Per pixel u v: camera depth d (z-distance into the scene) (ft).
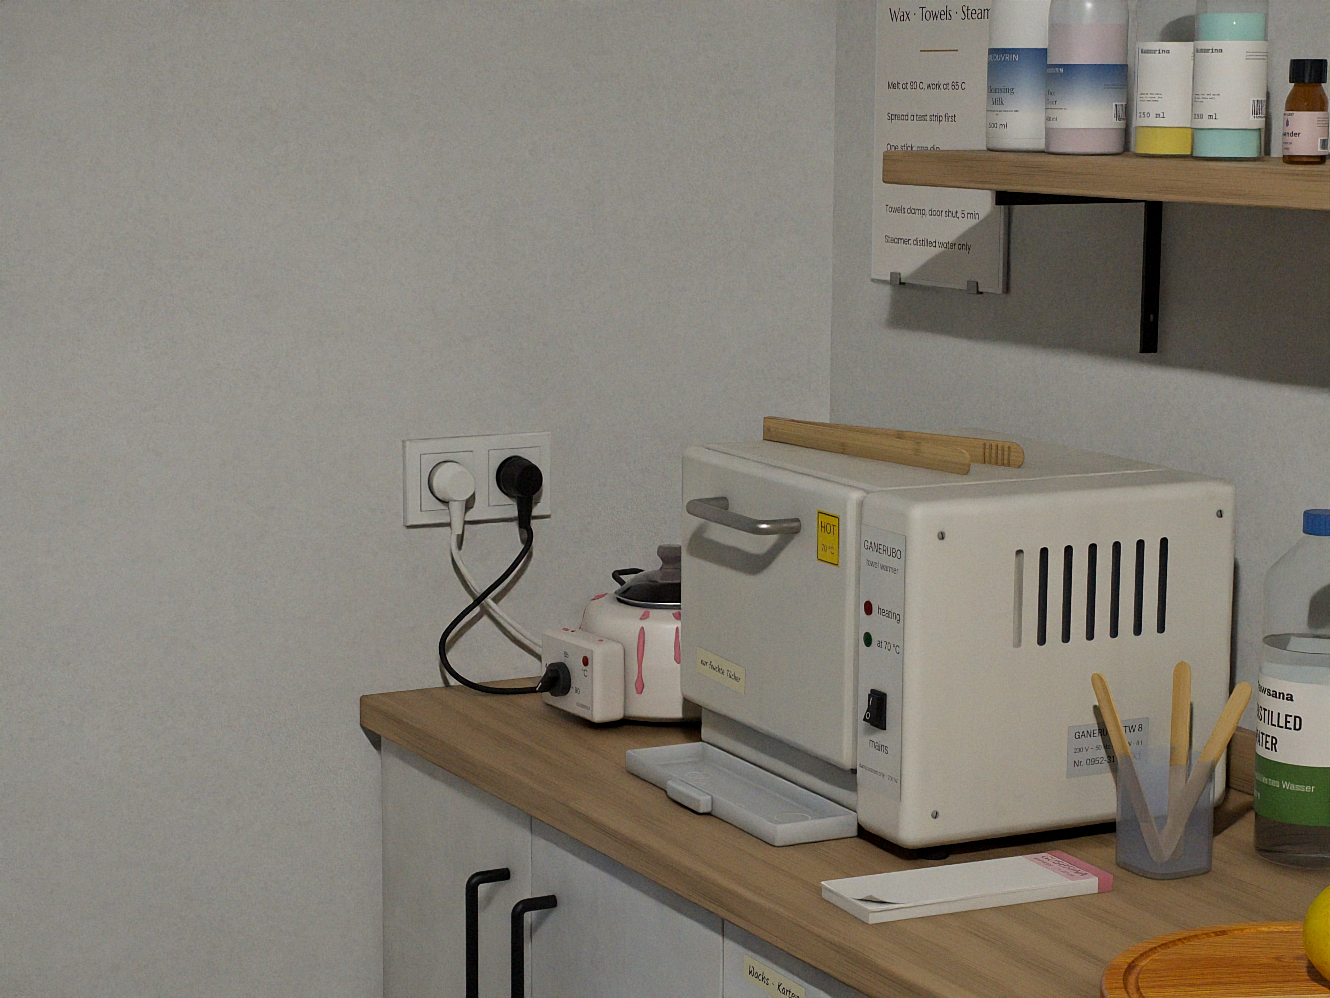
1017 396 8.333
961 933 6.211
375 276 8.419
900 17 8.699
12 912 8.145
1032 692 6.796
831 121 9.123
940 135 8.549
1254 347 7.379
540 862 7.605
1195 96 6.802
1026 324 8.268
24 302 7.911
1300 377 7.229
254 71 8.145
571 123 8.666
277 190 8.230
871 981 6.044
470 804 7.995
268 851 8.512
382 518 8.541
